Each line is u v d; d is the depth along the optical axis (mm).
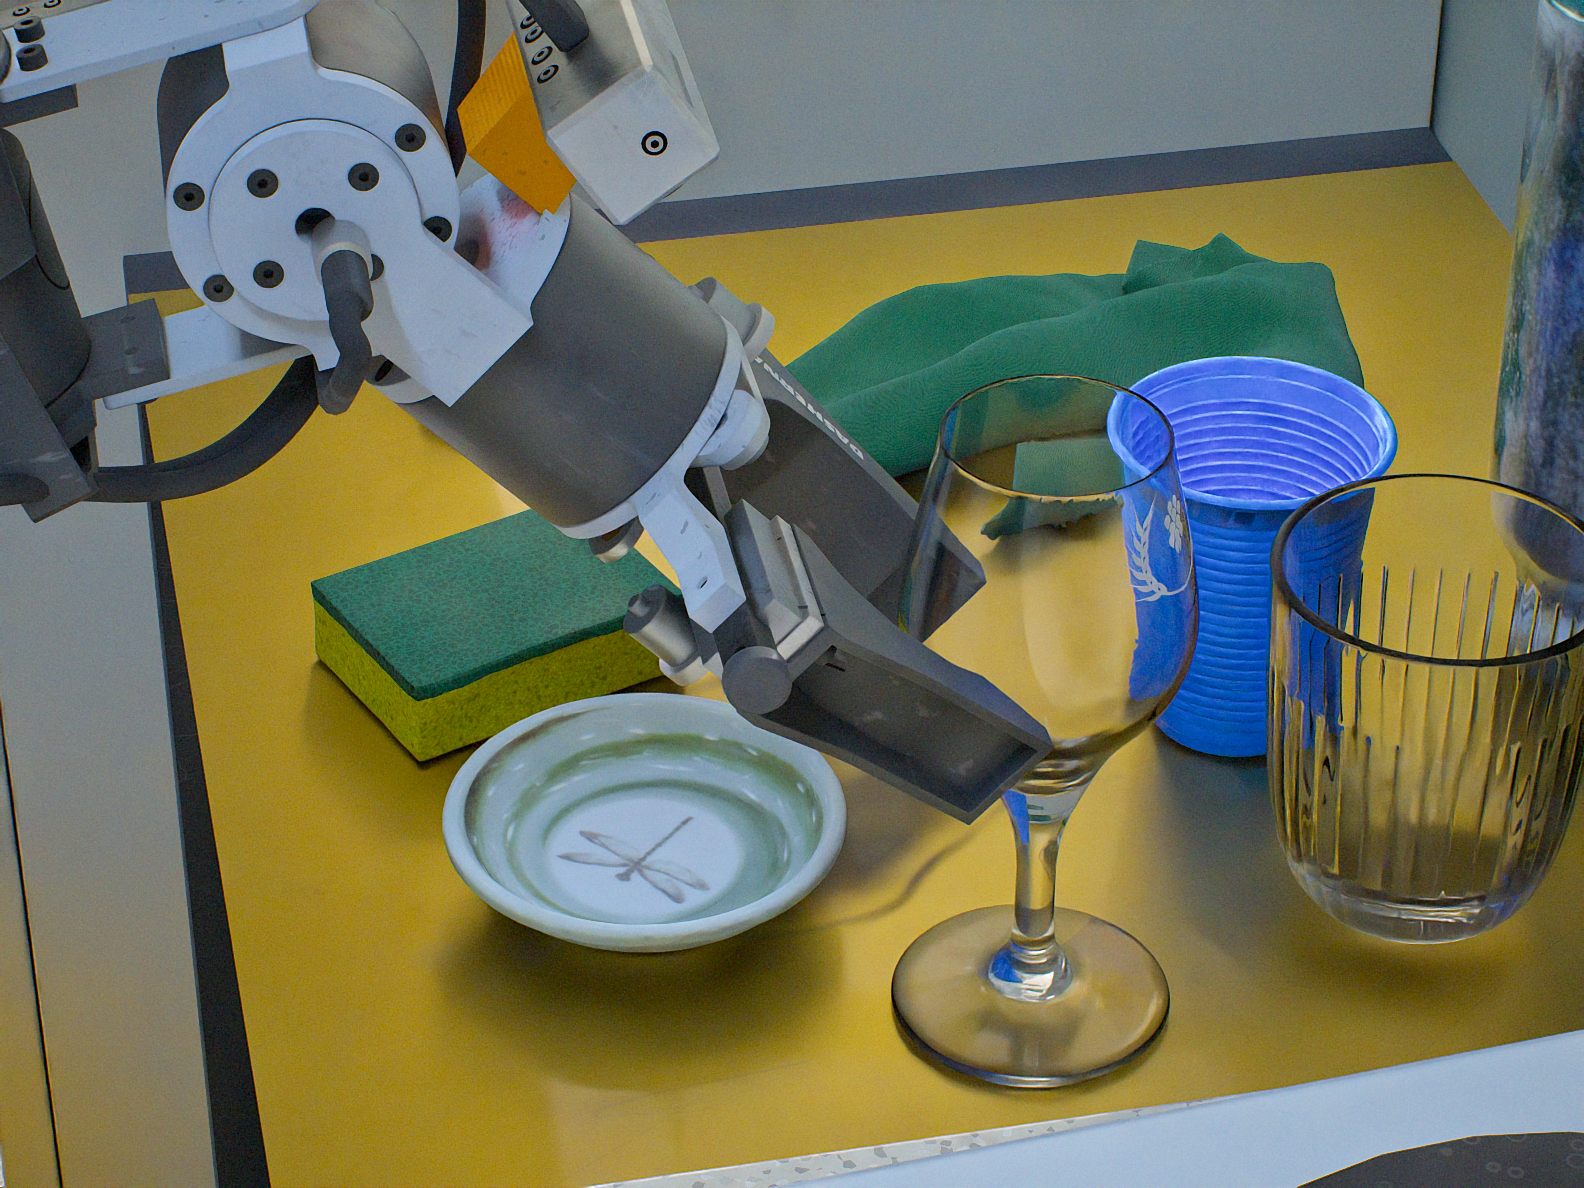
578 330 808
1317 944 968
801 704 830
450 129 823
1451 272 1237
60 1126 1490
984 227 1259
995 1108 919
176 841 1431
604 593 1047
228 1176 1422
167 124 793
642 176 770
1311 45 1350
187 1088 1493
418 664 1020
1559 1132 659
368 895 982
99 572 1363
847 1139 910
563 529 842
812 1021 944
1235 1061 933
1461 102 1357
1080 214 1266
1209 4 1333
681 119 765
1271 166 1293
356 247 769
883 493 911
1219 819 1009
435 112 794
